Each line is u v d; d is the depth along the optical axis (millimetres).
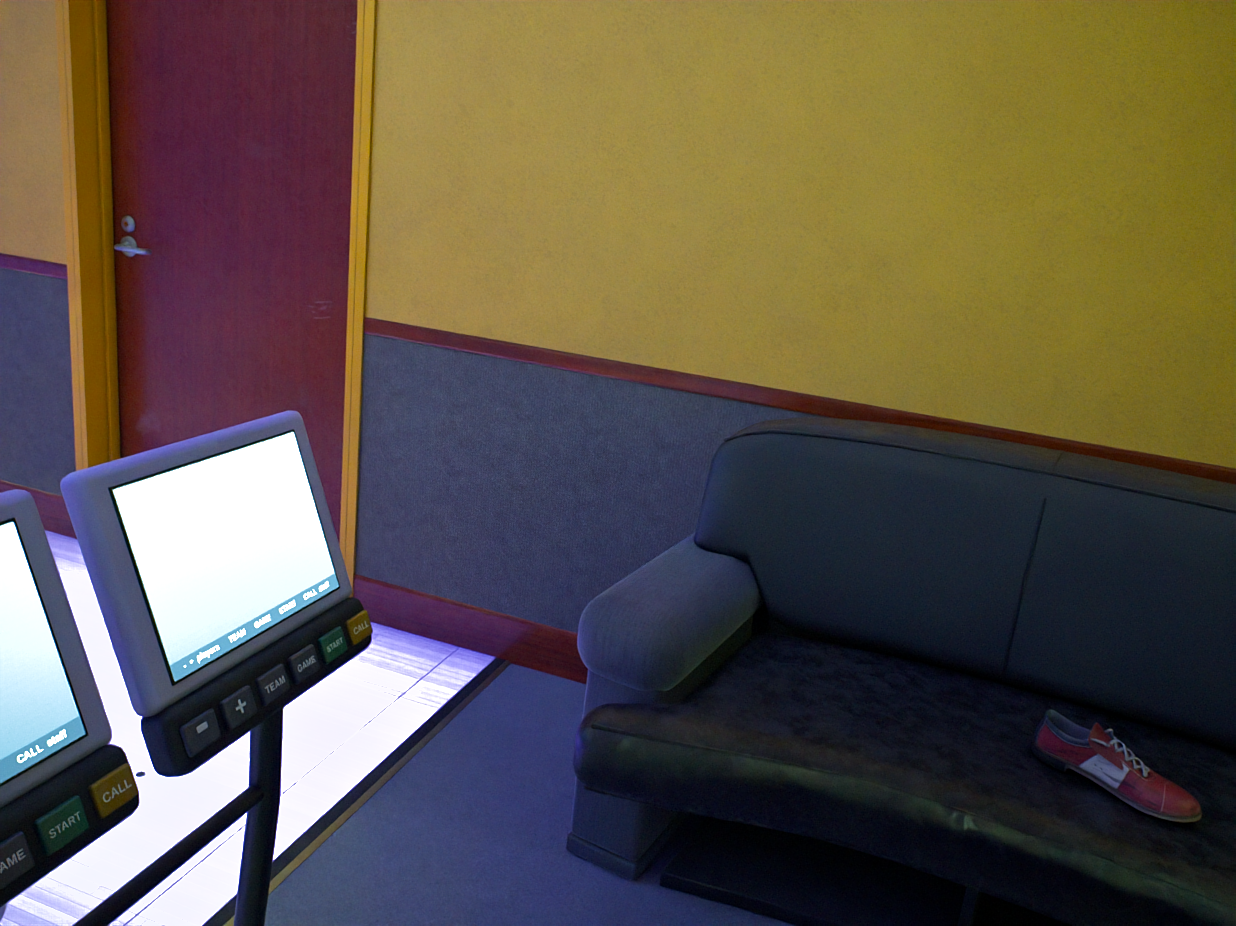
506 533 2810
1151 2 2009
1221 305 2086
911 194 2244
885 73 2207
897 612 2163
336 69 2796
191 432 3274
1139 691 1996
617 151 2454
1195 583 1930
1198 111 2023
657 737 1814
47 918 1802
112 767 841
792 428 2209
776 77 2287
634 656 1910
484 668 2839
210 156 3006
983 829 1678
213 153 3000
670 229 2452
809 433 2188
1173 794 1712
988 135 2164
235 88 2923
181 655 937
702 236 2429
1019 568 2061
